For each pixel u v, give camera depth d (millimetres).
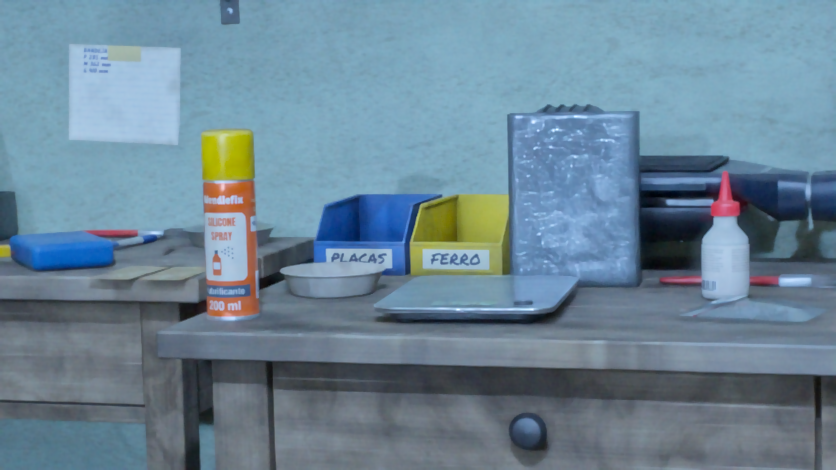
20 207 2488
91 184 2457
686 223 2046
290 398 1824
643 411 1734
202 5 2390
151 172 2433
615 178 2001
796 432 1699
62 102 2456
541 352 1704
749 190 2044
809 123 2208
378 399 1800
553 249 2020
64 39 2445
